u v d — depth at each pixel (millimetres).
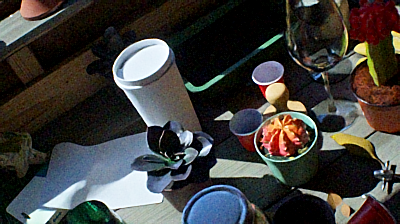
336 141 777
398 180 700
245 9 998
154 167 725
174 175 698
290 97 867
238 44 936
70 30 1045
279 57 938
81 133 976
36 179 897
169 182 701
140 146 903
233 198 549
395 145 738
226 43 949
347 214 692
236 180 792
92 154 911
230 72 871
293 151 705
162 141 714
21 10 883
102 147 931
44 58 1051
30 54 955
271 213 727
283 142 698
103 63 898
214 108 907
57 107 1019
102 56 937
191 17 1049
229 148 838
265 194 759
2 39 865
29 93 975
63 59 1071
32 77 981
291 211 668
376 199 637
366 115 756
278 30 927
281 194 750
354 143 753
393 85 713
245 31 953
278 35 890
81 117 1007
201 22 994
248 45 925
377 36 651
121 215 818
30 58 959
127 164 885
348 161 748
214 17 1002
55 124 1019
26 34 851
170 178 692
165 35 1044
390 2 654
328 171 749
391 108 701
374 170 724
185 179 681
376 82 718
